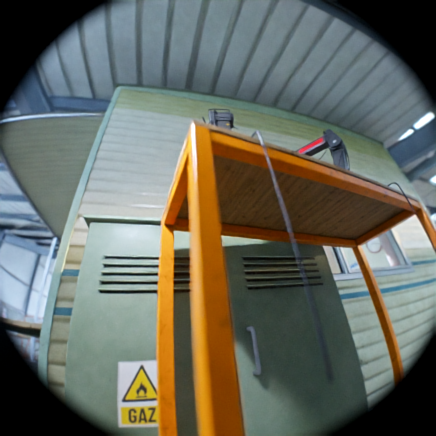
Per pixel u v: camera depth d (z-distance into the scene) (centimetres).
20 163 208.1
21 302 1022.8
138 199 135.5
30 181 232.7
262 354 60.2
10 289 930.4
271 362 59.5
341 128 284.0
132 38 211.4
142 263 65.4
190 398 49.8
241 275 72.4
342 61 242.2
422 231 206.6
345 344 67.9
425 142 317.6
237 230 69.6
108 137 158.4
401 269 164.3
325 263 84.7
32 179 230.2
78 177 251.9
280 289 73.3
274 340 63.3
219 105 225.7
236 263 74.4
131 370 49.9
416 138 334.5
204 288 22.6
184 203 57.9
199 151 34.4
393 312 139.5
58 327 87.1
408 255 177.5
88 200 125.4
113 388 46.5
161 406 37.6
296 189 57.7
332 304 75.2
